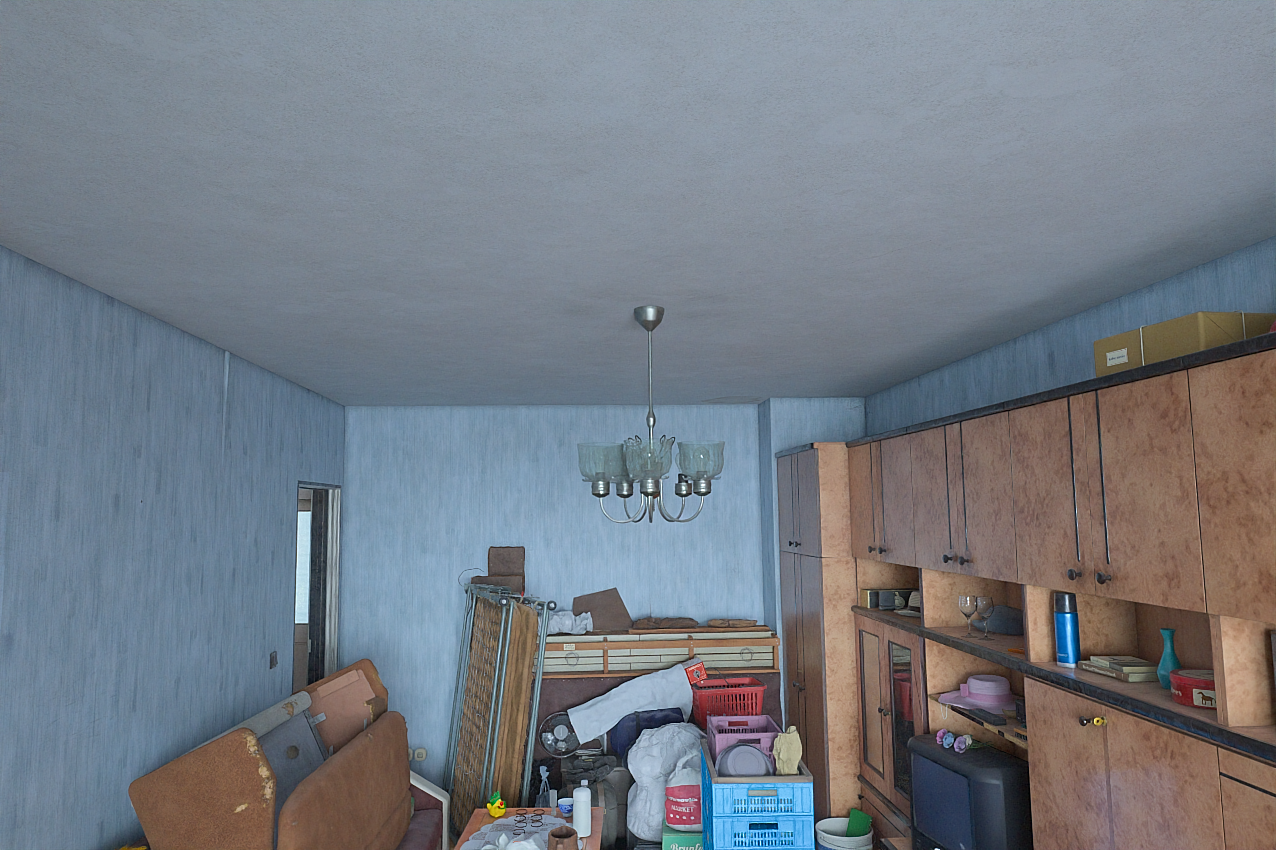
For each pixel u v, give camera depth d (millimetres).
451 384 5028
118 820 2962
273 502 4518
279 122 1653
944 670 3840
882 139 1765
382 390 5235
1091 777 2584
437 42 1380
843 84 1534
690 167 1896
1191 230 2377
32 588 2497
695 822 4111
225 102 1571
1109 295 3101
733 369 4624
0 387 2362
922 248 2510
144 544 3153
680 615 5976
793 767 3608
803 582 5088
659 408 6115
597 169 1900
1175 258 2645
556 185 1990
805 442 5776
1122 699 2413
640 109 1619
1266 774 1932
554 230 2307
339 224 2237
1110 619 2996
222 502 3858
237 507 4031
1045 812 2837
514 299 3047
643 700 5103
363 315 3261
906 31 1366
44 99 1551
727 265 2658
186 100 1561
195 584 3578
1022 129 1726
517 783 4476
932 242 2454
